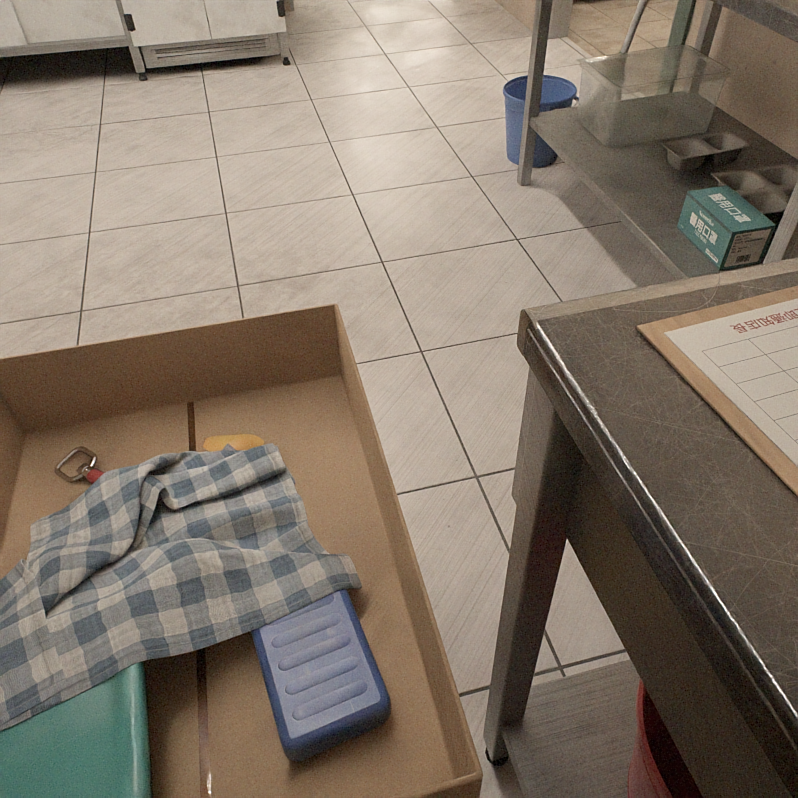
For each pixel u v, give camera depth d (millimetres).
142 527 713
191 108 2828
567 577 1256
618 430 425
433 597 1232
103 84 3033
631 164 1902
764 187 1692
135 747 501
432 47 3269
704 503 384
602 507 534
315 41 3371
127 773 489
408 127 2652
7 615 596
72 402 823
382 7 3724
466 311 1825
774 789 392
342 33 3445
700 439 418
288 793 548
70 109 2840
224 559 636
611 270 1940
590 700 932
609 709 923
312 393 870
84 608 582
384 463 641
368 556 698
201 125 2711
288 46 3096
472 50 3225
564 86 2344
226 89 2965
